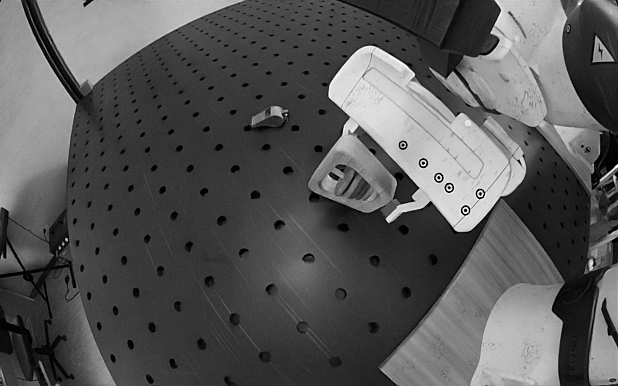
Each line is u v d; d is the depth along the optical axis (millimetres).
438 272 226
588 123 78
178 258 228
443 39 57
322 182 252
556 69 86
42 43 164
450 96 369
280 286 221
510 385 116
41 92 424
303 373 179
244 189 271
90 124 348
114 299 195
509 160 141
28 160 504
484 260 218
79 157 302
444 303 199
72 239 223
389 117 192
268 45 437
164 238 238
